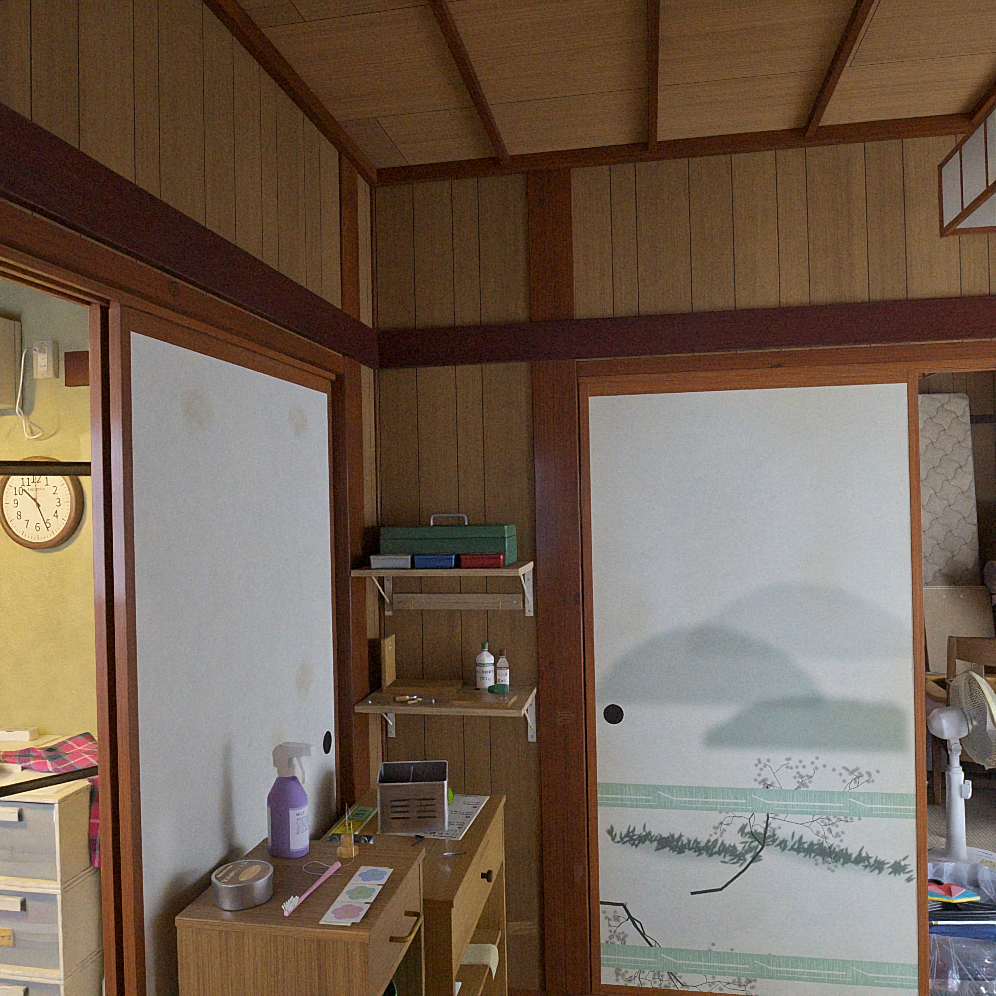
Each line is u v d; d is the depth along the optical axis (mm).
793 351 2252
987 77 1965
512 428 2398
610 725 2363
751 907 2291
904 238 2204
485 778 2412
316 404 2123
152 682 1397
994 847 3257
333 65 1860
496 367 2406
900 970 2220
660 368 2317
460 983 1980
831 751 2253
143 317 1393
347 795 2216
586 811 2371
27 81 1090
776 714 2280
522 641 2393
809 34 1771
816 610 2261
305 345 1968
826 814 2255
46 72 1126
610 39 1779
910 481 2215
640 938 2347
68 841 2102
